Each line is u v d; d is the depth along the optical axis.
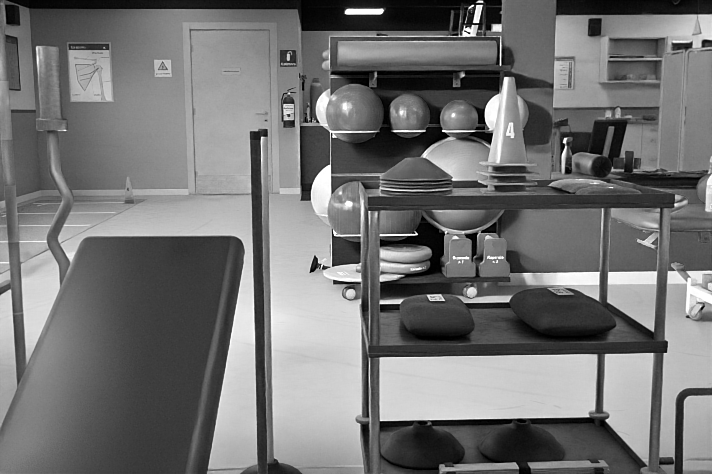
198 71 10.730
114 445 1.083
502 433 2.295
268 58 10.743
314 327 4.197
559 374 3.434
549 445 2.255
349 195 4.765
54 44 10.610
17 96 10.081
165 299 1.301
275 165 10.930
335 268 4.988
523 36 4.971
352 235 4.790
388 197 1.964
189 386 1.161
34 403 1.140
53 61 2.021
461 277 4.784
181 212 9.029
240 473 2.412
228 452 2.666
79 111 10.740
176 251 1.394
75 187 10.875
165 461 1.063
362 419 2.460
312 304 4.696
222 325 1.262
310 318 4.379
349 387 3.284
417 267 4.791
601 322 2.108
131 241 1.416
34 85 10.671
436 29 13.623
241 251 1.414
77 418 1.119
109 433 1.099
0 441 1.092
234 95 10.792
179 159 10.879
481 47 4.850
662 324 2.040
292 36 10.716
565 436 2.423
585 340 2.118
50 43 10.606
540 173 5.092
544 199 1.980
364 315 2.387
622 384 3.307
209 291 1.315
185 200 10.250
